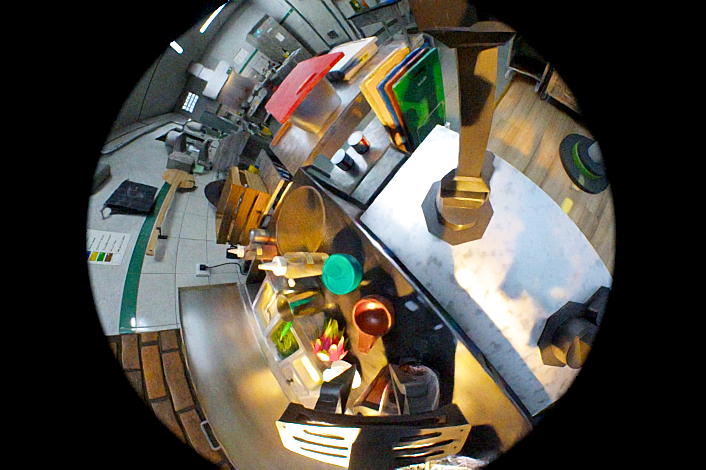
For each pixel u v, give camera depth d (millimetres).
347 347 384
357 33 1400
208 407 218
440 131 391
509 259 271
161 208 610
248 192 580
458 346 233
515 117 624
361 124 1515
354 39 1559
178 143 948
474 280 321
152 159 693
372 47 405
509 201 277
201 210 925
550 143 470
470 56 57
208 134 2111
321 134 557
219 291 633
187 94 1561
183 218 739
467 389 193
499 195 294
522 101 547
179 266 543
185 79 1220
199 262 666
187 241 675
